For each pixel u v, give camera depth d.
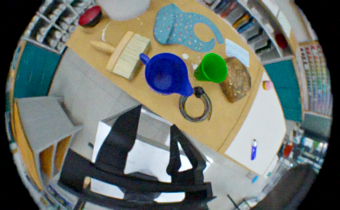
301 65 0.491
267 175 1.069
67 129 0.717
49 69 0.661
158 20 0.283
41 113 0.433
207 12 0.319
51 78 0.815
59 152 0.750
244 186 1.654
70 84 0.937
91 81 0.992
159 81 0.325
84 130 1.033
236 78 0.282
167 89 0.327
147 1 0.232
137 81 0.319
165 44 0.317
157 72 0.318
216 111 0.367
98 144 0.307
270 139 0.467
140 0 0.202
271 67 1.012
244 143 0.413
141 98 0.326
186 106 0.349
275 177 2.356
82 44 0.265
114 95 1.055
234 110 0.380
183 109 0.344
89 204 1.137
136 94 0.323
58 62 0.820
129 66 0.268
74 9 0.453
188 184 0.082
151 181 0.063
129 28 0.291
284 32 0.353
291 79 0.735
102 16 0.260
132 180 0.052
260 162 0.478
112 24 0.276
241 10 0.801
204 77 0.258
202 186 0.087
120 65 0.263
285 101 1.155
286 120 1.470
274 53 0.867
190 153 0.109
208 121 0.367
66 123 0.750
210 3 0.926
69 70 0.908
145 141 0.341
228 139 0.392
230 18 1.037
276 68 0.924
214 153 1.312
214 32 0.332
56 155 0.739
